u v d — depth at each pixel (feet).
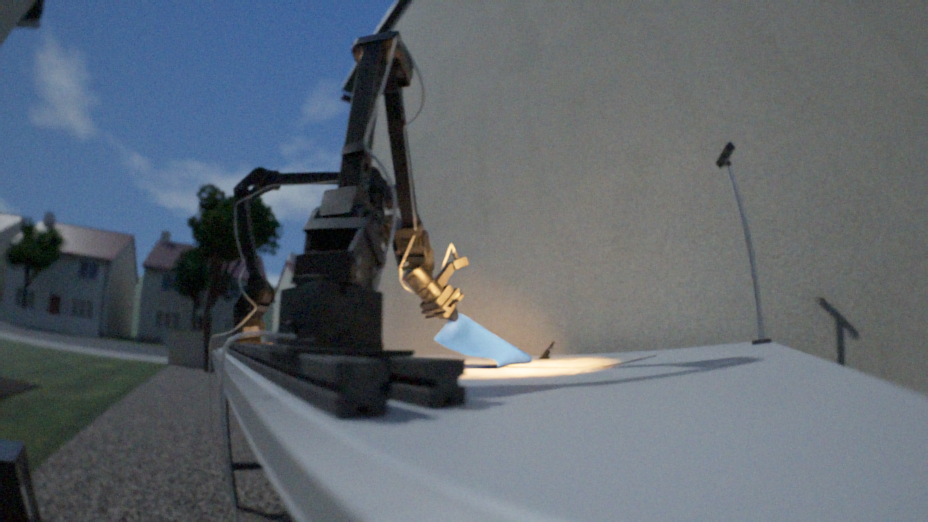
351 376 0.680
